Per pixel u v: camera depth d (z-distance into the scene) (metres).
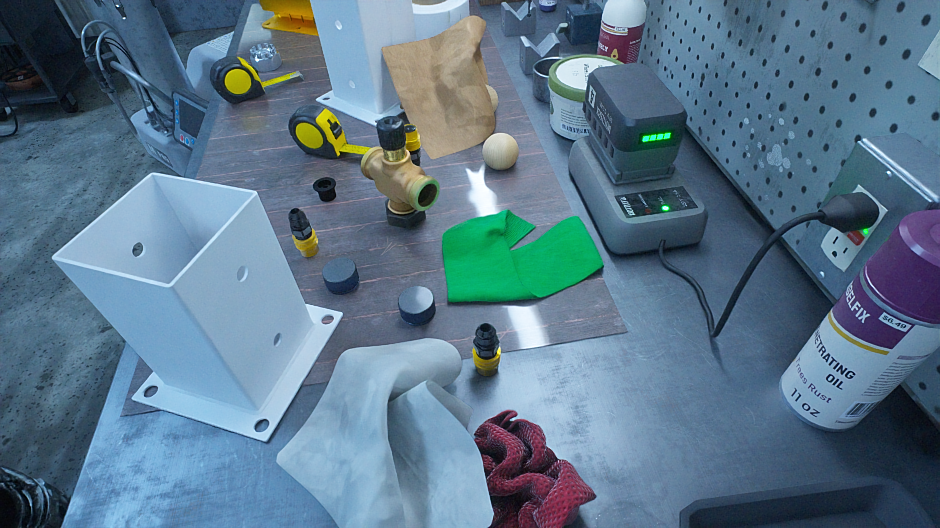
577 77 0.733
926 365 0.435
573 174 0.693
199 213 0.465
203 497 0.436
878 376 0.389
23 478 1.258
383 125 0.565
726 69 0.640
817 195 0.525
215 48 2.317
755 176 0.616
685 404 0.475
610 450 0.449
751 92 0.601
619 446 0.451
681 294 0.563
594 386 0.492
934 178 0.378
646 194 0.605
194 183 0.436
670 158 0.598
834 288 0.464
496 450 0.435
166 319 0.393
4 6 2.317
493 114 0.781
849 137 0.477
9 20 2.333
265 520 0.422
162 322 0.399
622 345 0.522
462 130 0.776
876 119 0.447
